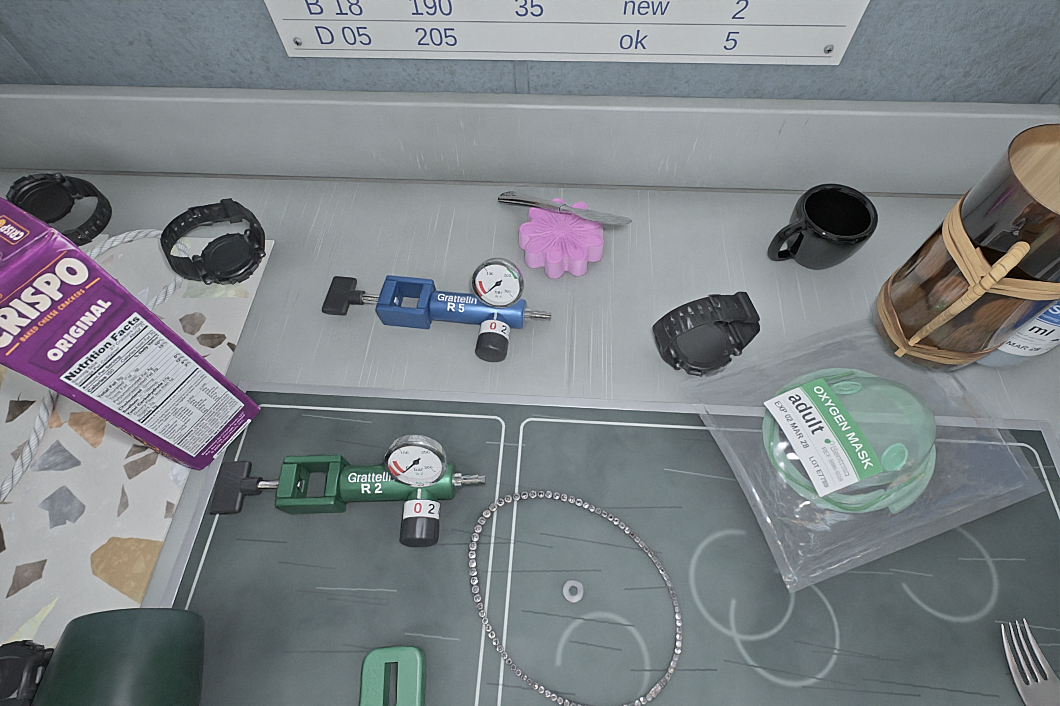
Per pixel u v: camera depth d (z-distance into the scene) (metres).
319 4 0.434
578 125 0.488
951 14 0.416
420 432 0.431
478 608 0.367
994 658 0.348
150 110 0.505
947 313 0.307
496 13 0.431
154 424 0.356
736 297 0.413
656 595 0.371
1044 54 0.437
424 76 0.491
